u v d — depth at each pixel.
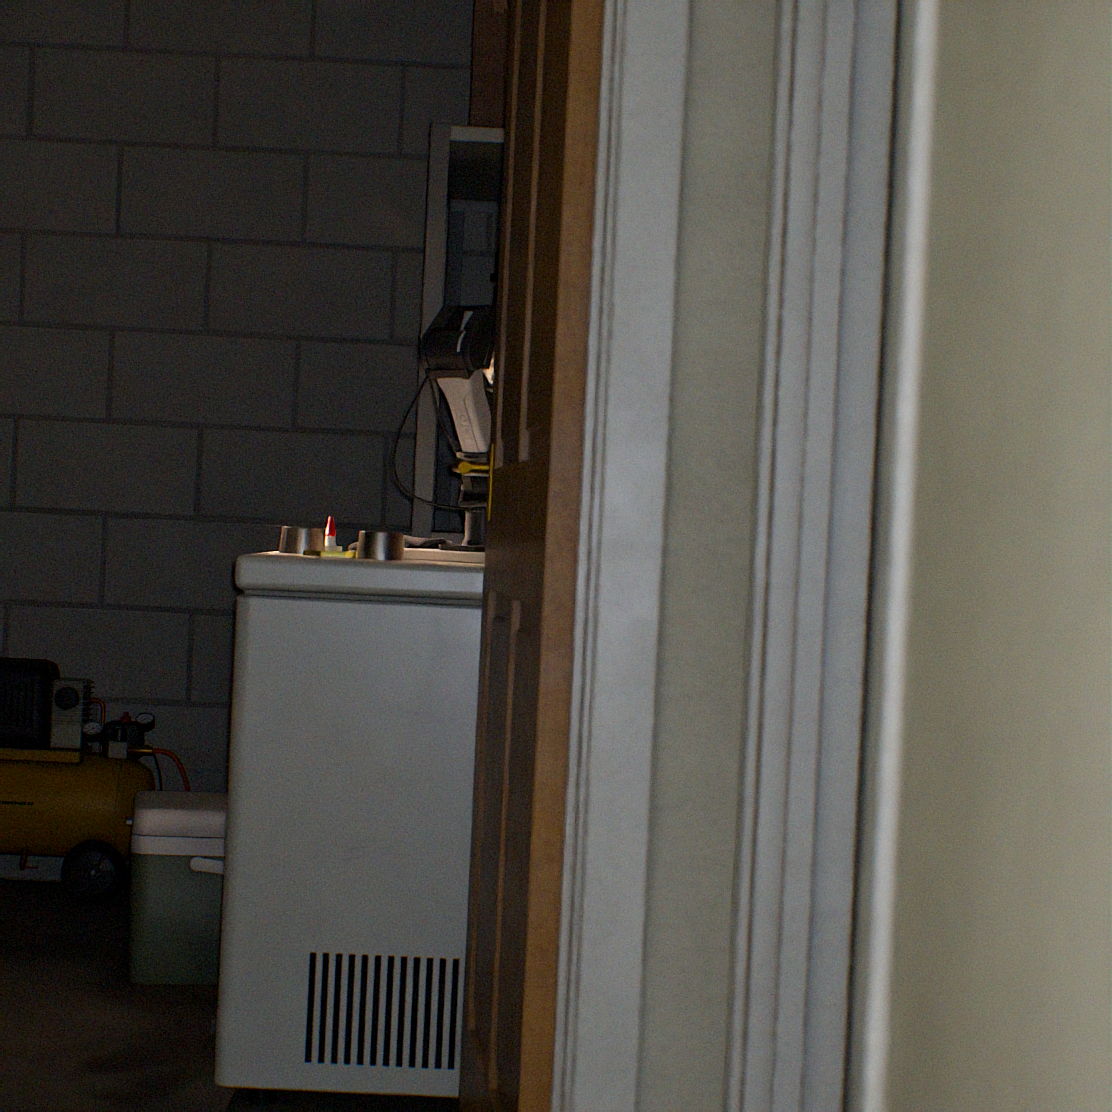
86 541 6.519
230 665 6.528
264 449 6.522
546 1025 2.942
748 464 2.832
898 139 1.761
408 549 4.416
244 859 4.131
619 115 2.813
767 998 2.718
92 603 6.523
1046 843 1.242
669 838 2.835
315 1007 4.135
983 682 1.432
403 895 4.134
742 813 2.726
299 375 6.520
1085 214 1.222
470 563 4.329
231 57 6.513
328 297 6.519
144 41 6.508
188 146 6.514
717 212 2.829
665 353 2.814
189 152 6.513
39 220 6.510
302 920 4.133
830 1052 2.719
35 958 5.430
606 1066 2.821
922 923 1.603
